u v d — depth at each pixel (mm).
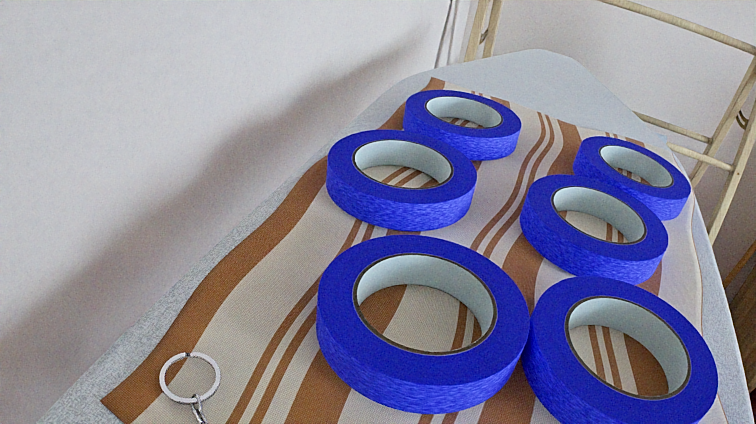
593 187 424
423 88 623
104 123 312
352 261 304
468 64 740
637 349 305
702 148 1387
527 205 391
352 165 394
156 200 394
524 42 1439
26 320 291
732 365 301
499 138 472
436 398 242
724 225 1471
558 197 416
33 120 256
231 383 250
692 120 1360
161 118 367
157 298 435
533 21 1398
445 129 471
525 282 347
